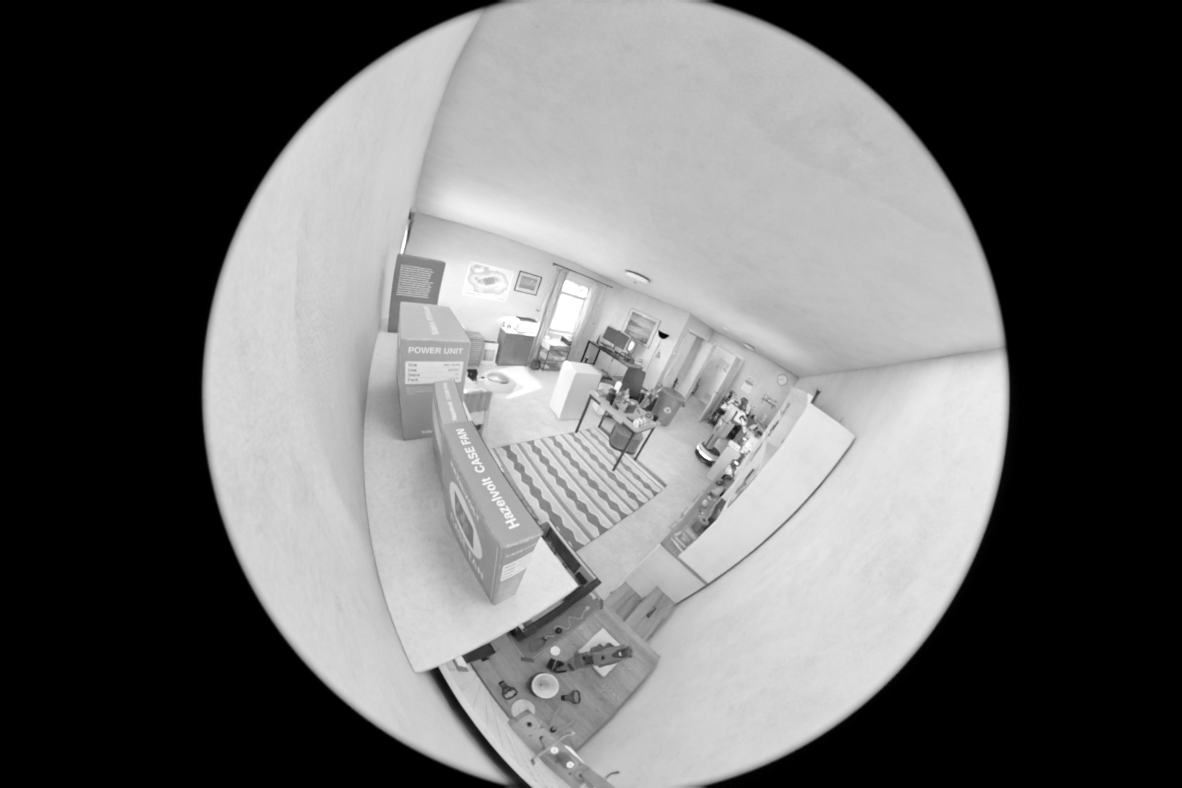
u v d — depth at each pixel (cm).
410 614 11.9
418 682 7.0
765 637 38.7
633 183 59.2
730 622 61.2
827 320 81.1
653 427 324.4
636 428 285.5
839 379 143.9
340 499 10.4
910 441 34.5
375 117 5.0
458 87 20.6
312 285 6.7
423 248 264.6
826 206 26.8
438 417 22.6
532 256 402.6
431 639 11.0
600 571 177.4
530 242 327.7
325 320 9.7
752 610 56.9
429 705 5.6
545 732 19.3
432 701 6.5
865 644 12.5
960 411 17.6
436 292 58.2
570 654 62.9
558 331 564.2
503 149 52.2
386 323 56.9
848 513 48.6
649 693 48.5
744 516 106.1
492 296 393.4
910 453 32.5
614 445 358.1
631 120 29.9
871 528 33.9
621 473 314.9
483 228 291.7
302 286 5.5
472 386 254.3
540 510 213.7
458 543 20.7
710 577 116.6
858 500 47.3
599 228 130.3
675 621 105.5
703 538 121.4
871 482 45.5
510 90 23.7
